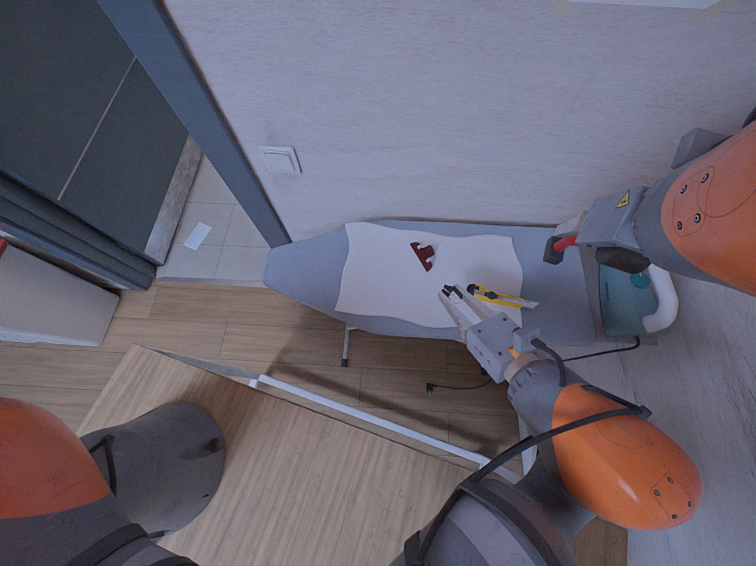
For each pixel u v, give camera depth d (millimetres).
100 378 1522
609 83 503
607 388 913
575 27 433
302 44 475
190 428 582
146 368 684
